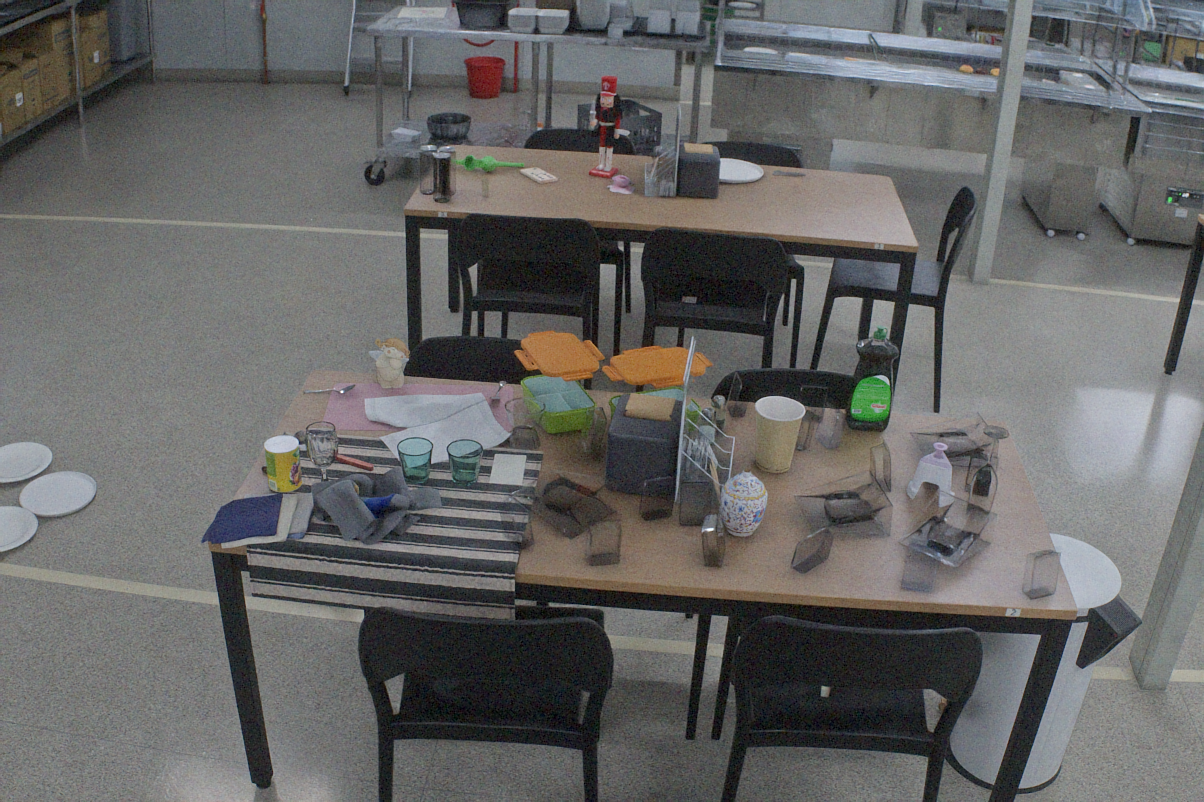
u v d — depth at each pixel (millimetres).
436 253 5895
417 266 4393
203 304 5277
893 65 6260
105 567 3568
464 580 2462
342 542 2504
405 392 3094
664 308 4317
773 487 2783
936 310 4536
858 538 2615
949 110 6282
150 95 8474
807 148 6480
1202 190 6359
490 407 3046
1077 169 6386
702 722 3144
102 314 5150
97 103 8287
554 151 4959
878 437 3007
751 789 2935
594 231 4149
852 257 4260
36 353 4796
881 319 5460
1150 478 4331
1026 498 2784
